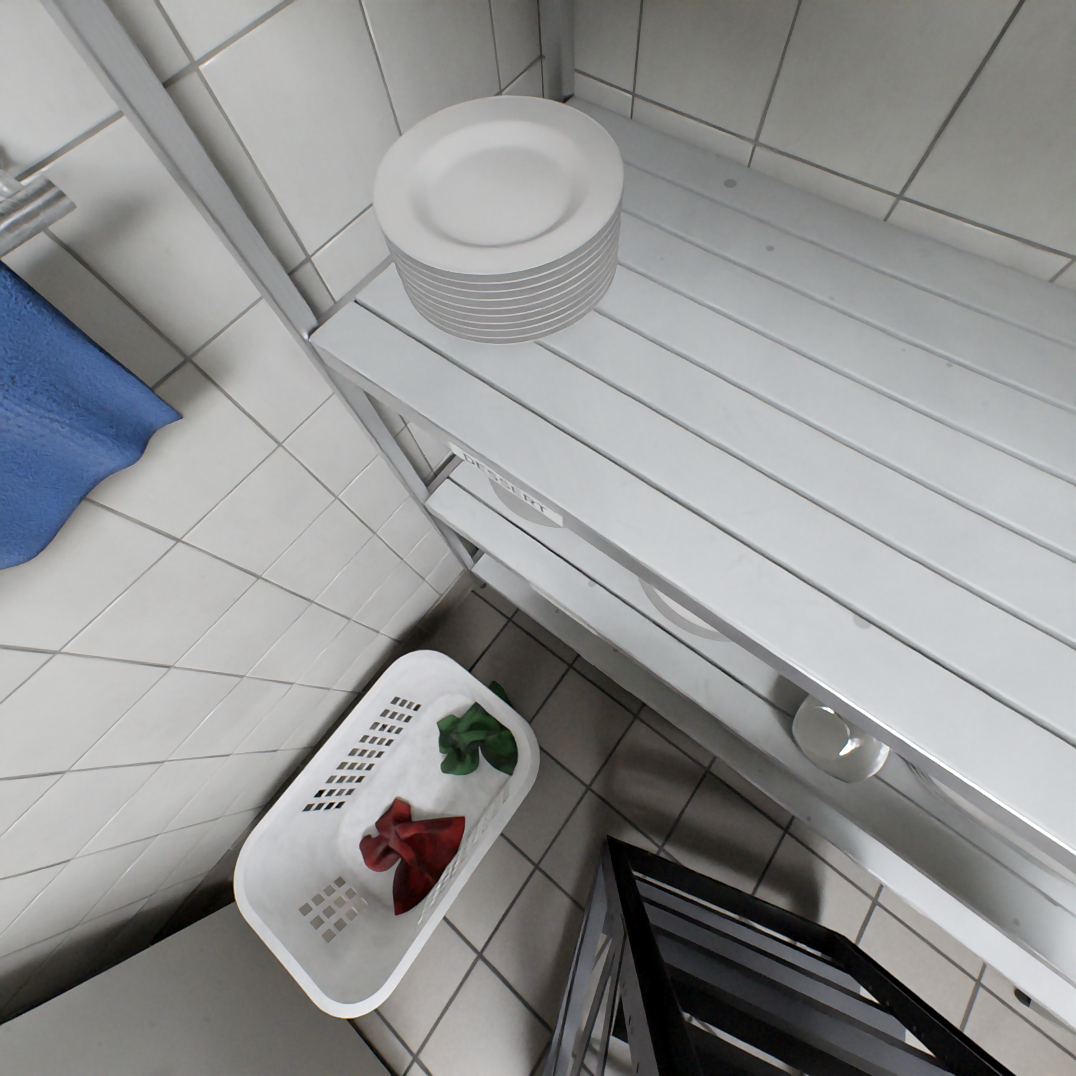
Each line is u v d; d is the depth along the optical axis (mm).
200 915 1187
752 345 468
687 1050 422
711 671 749
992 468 412
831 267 496
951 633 369
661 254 514
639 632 775
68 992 796
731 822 1198
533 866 1187
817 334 469
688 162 560
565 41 561
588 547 828
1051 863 607
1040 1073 1031
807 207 526
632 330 490
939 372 447
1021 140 423
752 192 538
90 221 369
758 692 736
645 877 1169
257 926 946
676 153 566
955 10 393
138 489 504
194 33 361
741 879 1158
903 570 386
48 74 320
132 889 917
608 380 466
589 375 465
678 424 452
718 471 424
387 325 499
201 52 368
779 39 465
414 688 1206
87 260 379
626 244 521
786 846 1177
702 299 491
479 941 1142
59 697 569
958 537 394
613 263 462
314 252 514
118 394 343
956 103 430
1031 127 415
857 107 467
